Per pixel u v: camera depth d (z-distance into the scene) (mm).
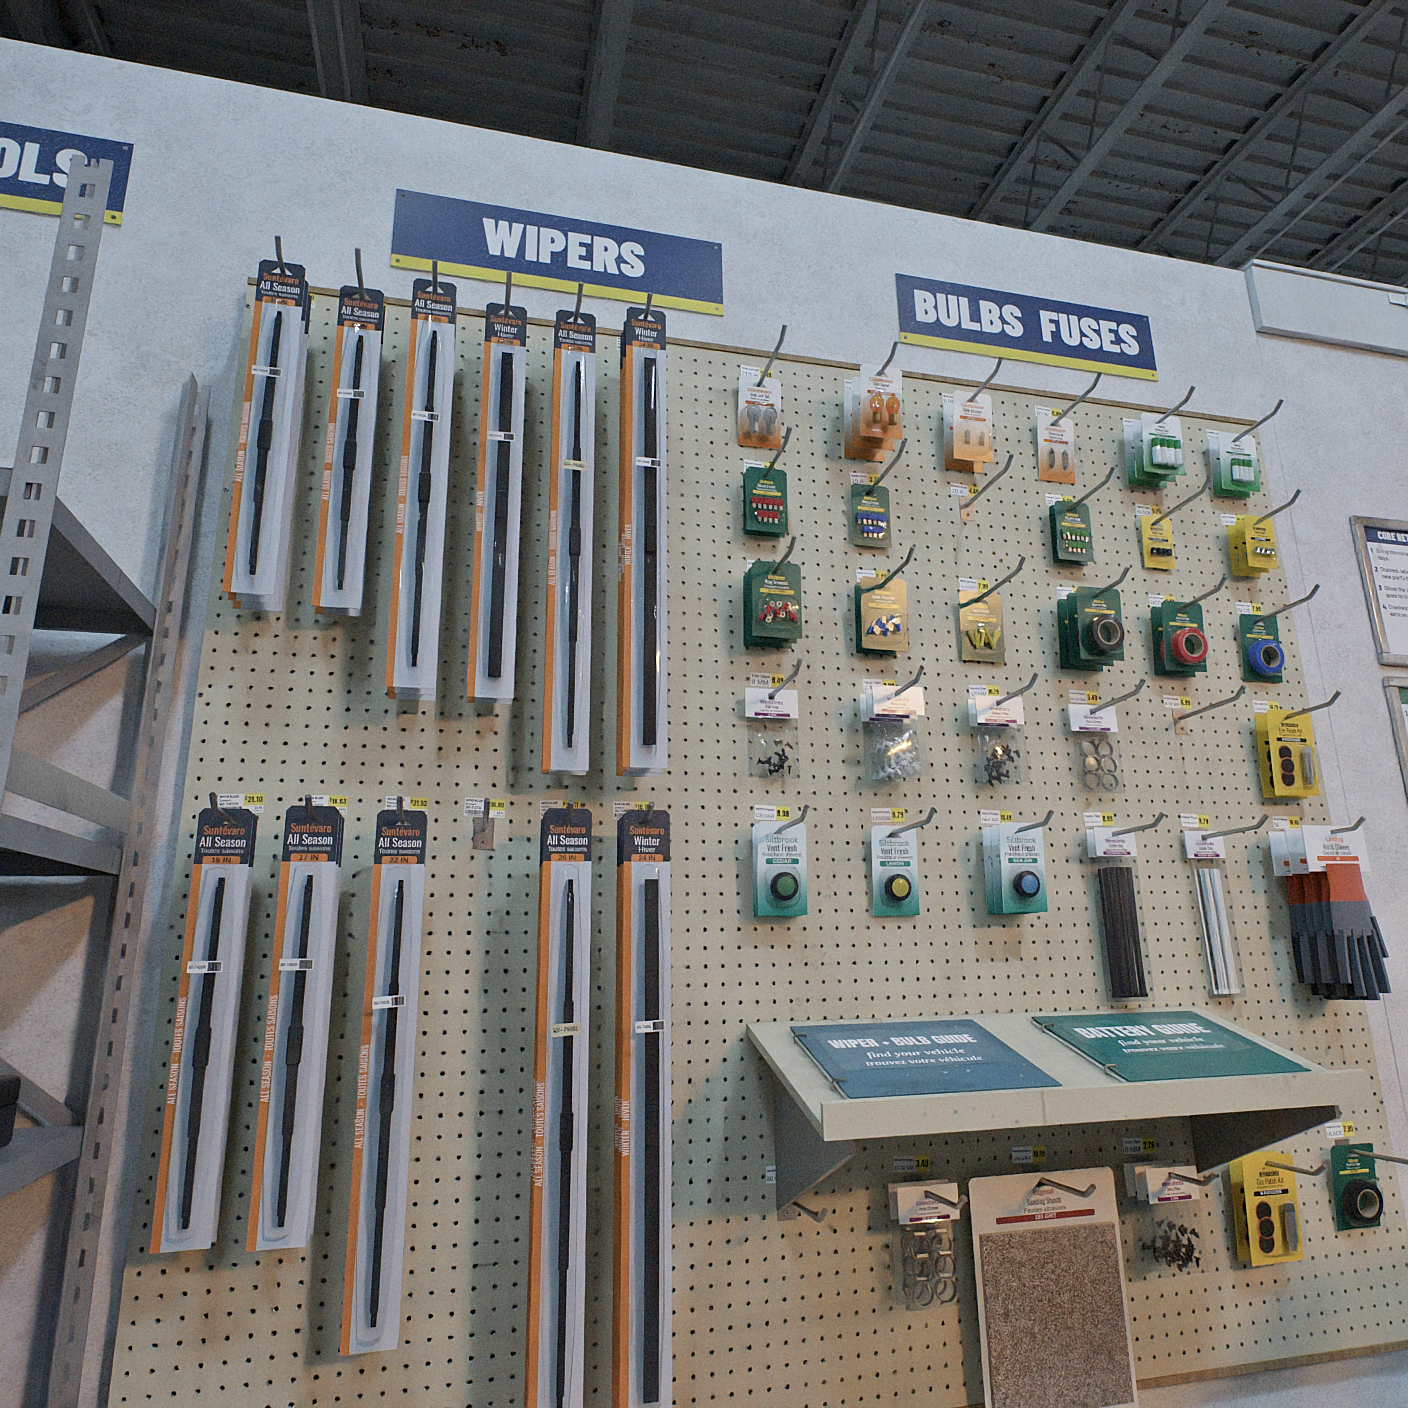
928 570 1611
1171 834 1598
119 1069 1143
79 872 1173
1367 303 2076
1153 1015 1442
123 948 1200
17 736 1230
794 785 1452
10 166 1416
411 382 1348
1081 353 1852
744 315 1681
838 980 1418
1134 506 1758
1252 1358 1402
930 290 1797
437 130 1621
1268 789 1659
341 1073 1202
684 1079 1303
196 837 1164
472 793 1330
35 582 870
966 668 1580
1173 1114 1154
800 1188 1206
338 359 1369
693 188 1724
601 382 1546
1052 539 1676
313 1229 1152
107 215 1434
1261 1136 1341
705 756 1428
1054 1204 1357
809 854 1430
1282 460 1918
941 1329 1304
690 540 1514
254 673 1298
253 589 1239
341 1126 1187
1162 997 1516
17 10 3660
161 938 1213
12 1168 922
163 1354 1085
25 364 1352
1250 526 1745
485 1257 1190
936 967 1435
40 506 888
